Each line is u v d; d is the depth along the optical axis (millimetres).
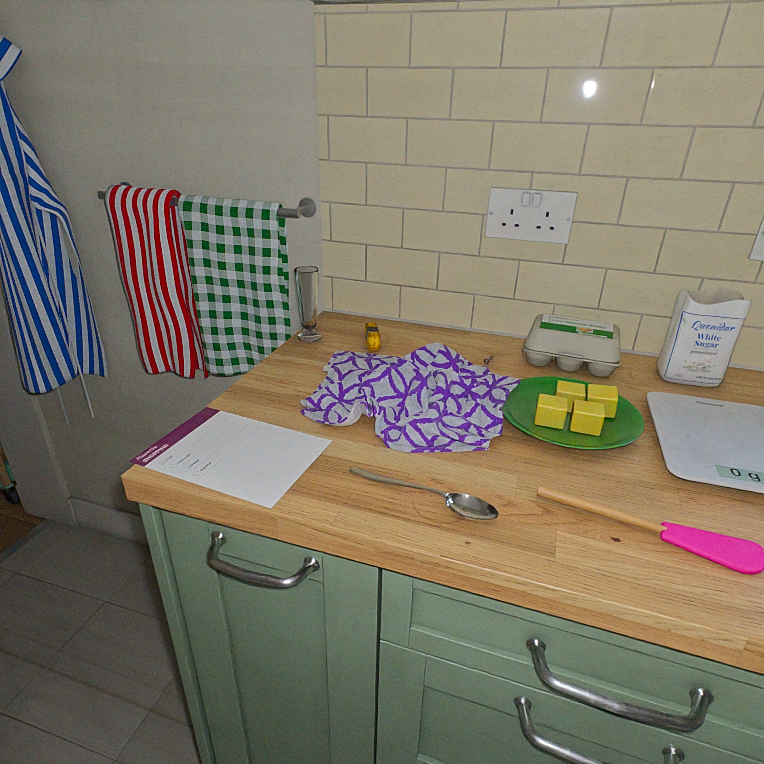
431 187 975
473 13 839
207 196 1136
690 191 855
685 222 876
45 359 1338
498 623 601
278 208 1023
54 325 1335
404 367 789
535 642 580
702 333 840
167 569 733
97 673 1387
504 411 765
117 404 1523
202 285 1125
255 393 833
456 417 740
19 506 1927
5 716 1293
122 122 1121
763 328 910
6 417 1680
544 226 936
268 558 666
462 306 1059
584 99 844
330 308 1155
